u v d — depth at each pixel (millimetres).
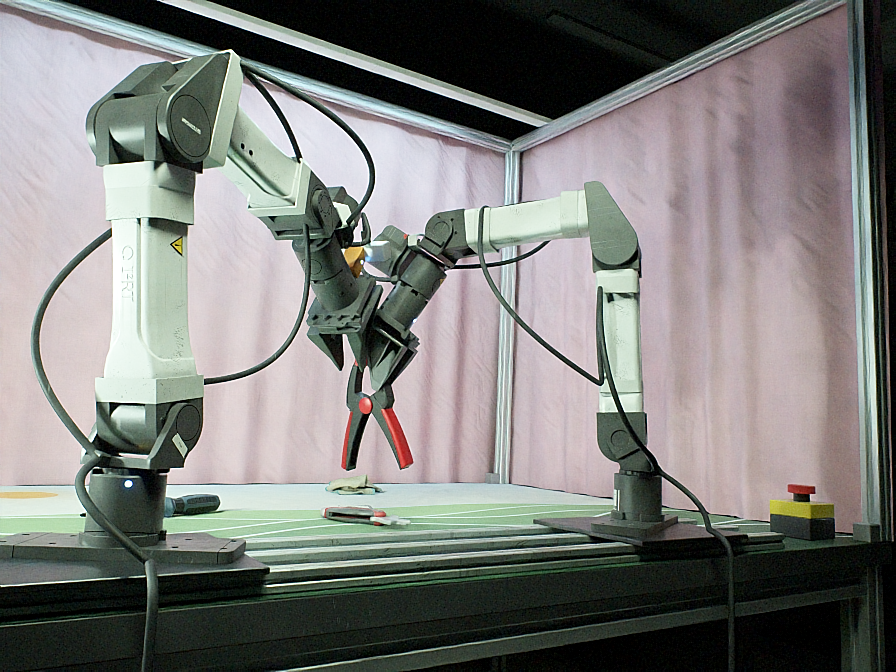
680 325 1548
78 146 1497
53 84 1474
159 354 635
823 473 1248
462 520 1155
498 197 2070
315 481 1713
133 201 634
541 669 3204
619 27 5508
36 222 1429
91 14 1480
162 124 621
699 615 897
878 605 1118
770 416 1358
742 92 1480
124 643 540
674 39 5641
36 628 510
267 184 804
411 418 1848
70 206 1478
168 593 571
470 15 5437
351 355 1789
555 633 773
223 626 579
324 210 885
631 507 947
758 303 1404
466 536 897
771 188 1401
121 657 538
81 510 1074
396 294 1089
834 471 1242
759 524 1282
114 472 616
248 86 1701
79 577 532
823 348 1279
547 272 1932
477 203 2047
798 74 1378
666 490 1539
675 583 864
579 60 6026
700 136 1560
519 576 742
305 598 618
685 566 876
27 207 1431
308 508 1221
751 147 1454
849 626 1123
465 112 7124
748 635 2011
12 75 1431
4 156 1411
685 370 1530
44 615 524
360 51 6039
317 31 5758
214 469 1597
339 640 641
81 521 969
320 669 630
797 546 1035
